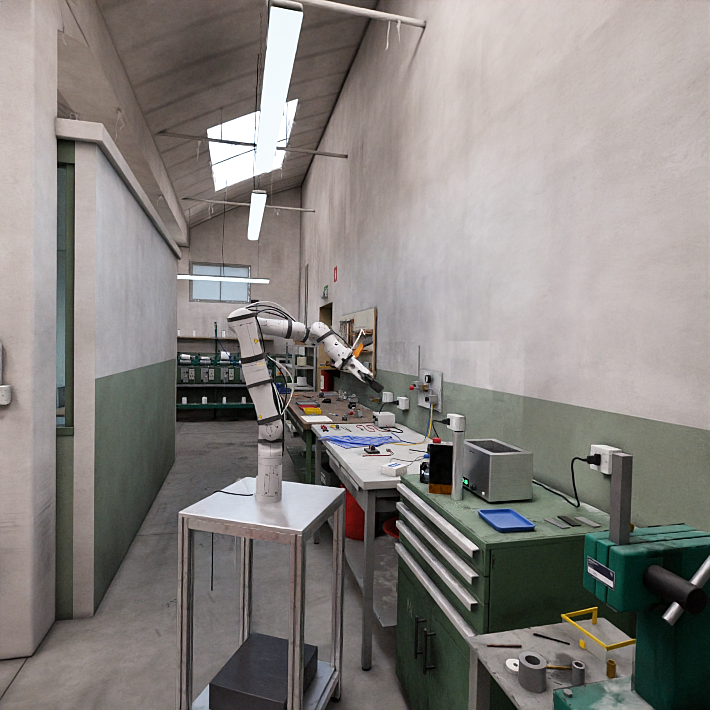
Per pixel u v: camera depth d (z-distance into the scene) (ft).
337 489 6.407
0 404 6.830
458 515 5.096
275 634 7.918
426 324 10.468
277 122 8.196
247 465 18.796
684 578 2.917
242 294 31.083
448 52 9.564
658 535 3.085
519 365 7.005
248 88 16.752
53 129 7.715
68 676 6.823
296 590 5.001
